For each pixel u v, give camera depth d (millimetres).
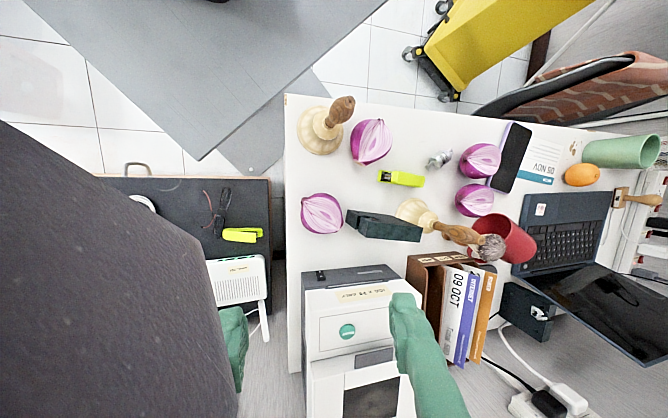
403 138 396
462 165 411
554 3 671
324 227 334
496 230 492
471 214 407
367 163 339
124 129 871
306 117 330
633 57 469
